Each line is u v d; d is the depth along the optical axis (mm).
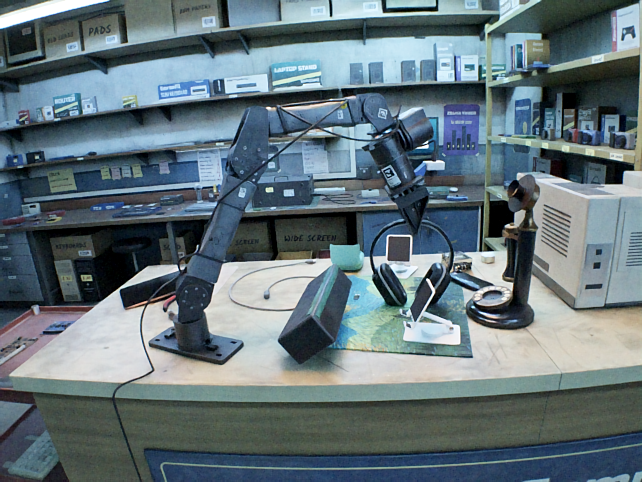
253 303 955
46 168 3594
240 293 1019
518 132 2944
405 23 2937
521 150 2918
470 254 1182
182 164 3502
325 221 3362
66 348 785
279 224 3396
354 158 3365
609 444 668
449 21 2884
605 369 597
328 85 3225
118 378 678
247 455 725
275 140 3123
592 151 1370
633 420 659
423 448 700
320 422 696
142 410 719
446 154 3320
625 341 661
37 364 726
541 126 2352
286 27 2884
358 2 2720
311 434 706
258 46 3166
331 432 701
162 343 772
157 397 669
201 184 3520
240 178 692
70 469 792
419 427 686
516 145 3005
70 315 1299
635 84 1562
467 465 697
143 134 3443
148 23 2900
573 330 721
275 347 757
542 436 679
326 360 703
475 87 3143
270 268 1185
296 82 3184
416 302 752
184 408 709
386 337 758
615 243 743
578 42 1978
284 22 2773
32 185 3655
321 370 675
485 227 2719
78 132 3471
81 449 768
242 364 707
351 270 1124
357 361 693
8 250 3129
